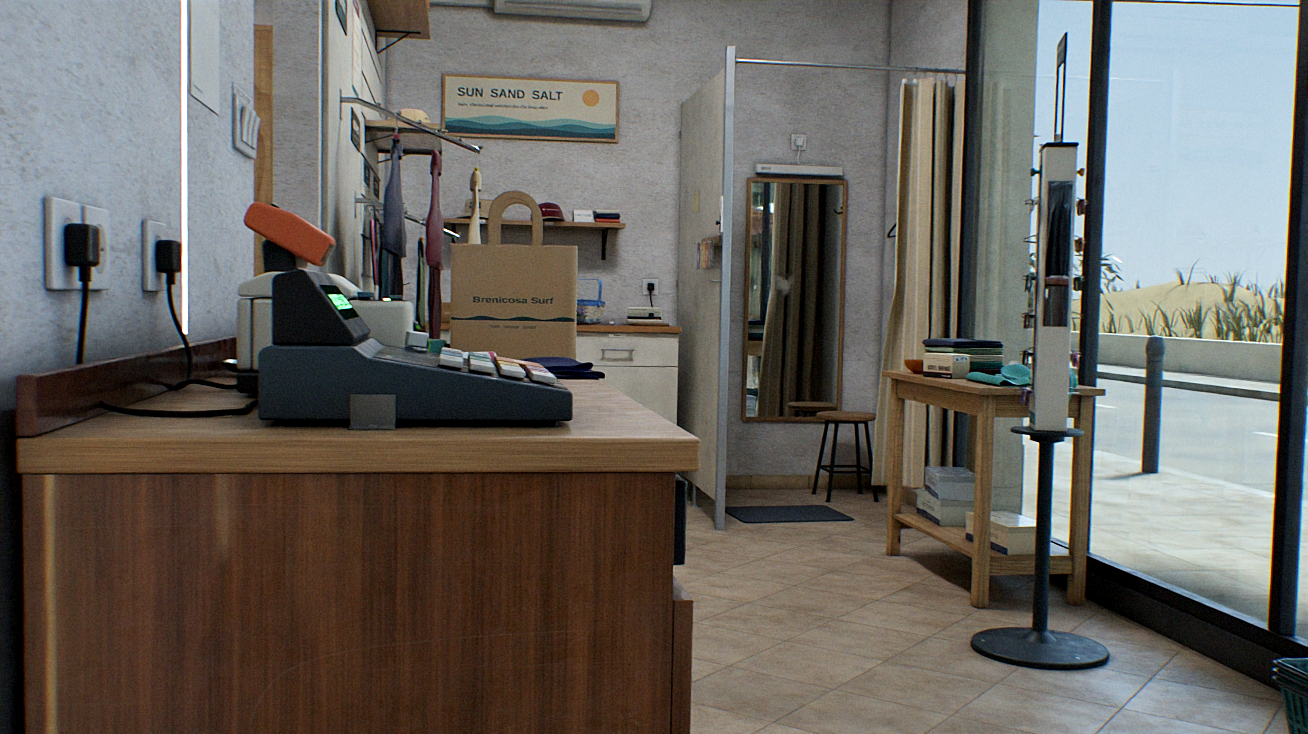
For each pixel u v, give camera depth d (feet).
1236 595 14.640
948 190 18.734
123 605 3.295
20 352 3.436
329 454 3.341
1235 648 11.596
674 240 21.624
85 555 3.272
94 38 4.107
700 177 19.740
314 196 10.825
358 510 3.375
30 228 3.507
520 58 21.018
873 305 22.259
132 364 4.177
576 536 3.473
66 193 3.828
